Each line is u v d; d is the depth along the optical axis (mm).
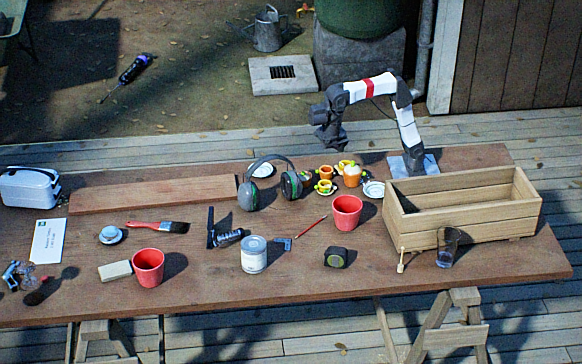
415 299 3894
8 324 2741
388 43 5118
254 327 3752
